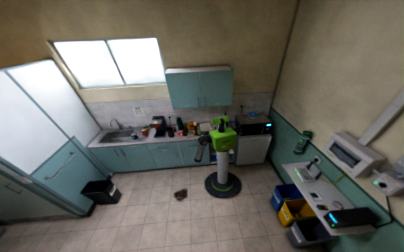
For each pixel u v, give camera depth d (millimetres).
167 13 1667
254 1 1660
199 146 1758
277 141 2542
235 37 1877
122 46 1894
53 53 1828
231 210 2161
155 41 1888
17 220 2049
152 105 2407
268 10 1724
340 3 1245
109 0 1558
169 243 1847
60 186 1777
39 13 1579
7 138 1343
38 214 1985
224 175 2236
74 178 1978
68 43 1826
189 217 2099
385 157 1058
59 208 1925
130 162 2567
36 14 1582
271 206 2189
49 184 1655
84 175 2146
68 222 2101
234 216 2089
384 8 972
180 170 2827
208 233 1924
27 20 1608
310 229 1869
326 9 1376
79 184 2045
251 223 2005
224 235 1898
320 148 1633
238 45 1940
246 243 1819
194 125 2272
